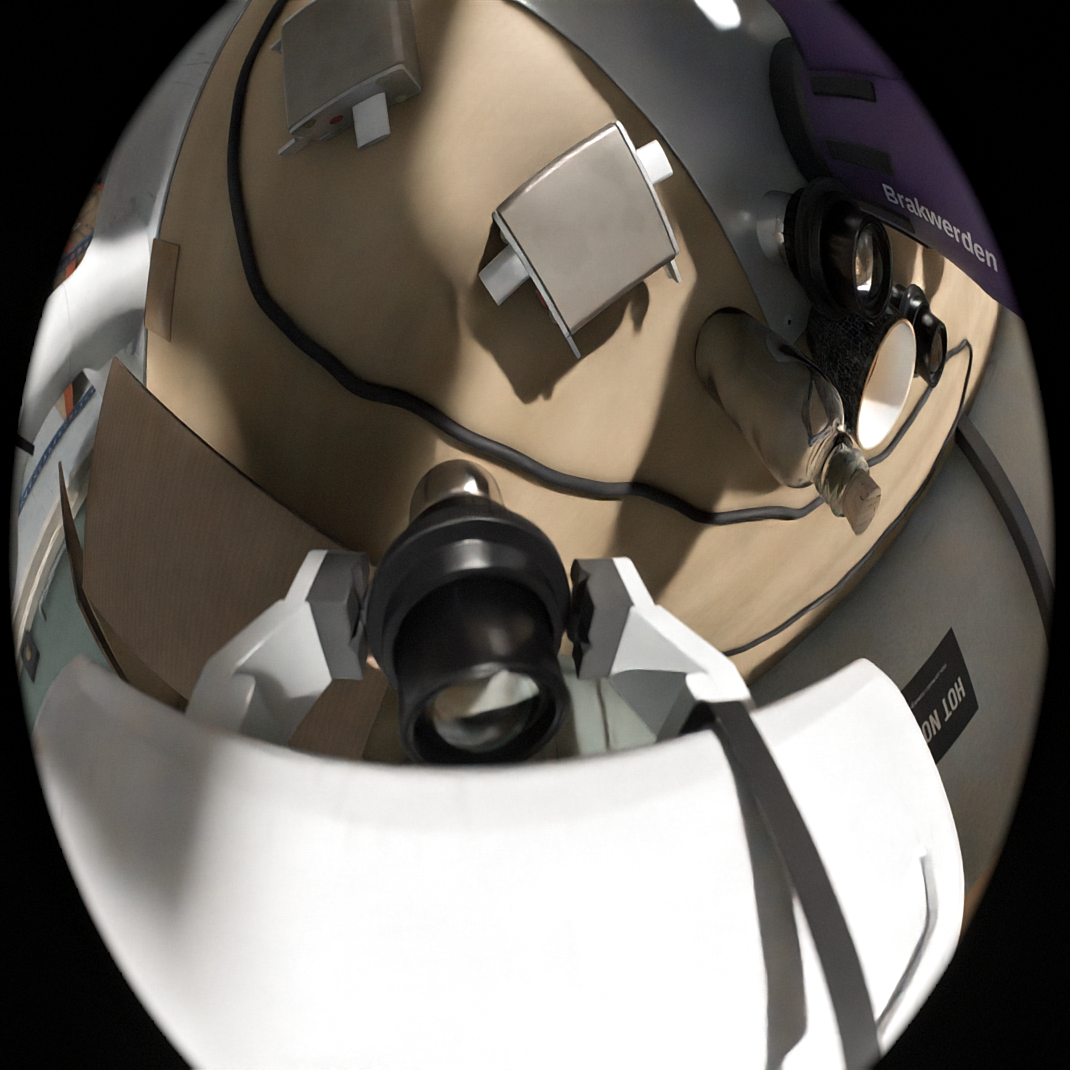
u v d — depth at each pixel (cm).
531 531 6.6
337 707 11.8
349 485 16.5
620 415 15.6
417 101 6.8
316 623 5.7
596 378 14.4
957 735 9.5
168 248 5.6
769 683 36.7
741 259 10.6
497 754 7.1
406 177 8.6
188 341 9.3
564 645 26.5
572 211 8.1
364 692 12.2
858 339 8.0
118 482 5.1
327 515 17.4
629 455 16.9
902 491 19.3
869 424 10.9
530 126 8.0
